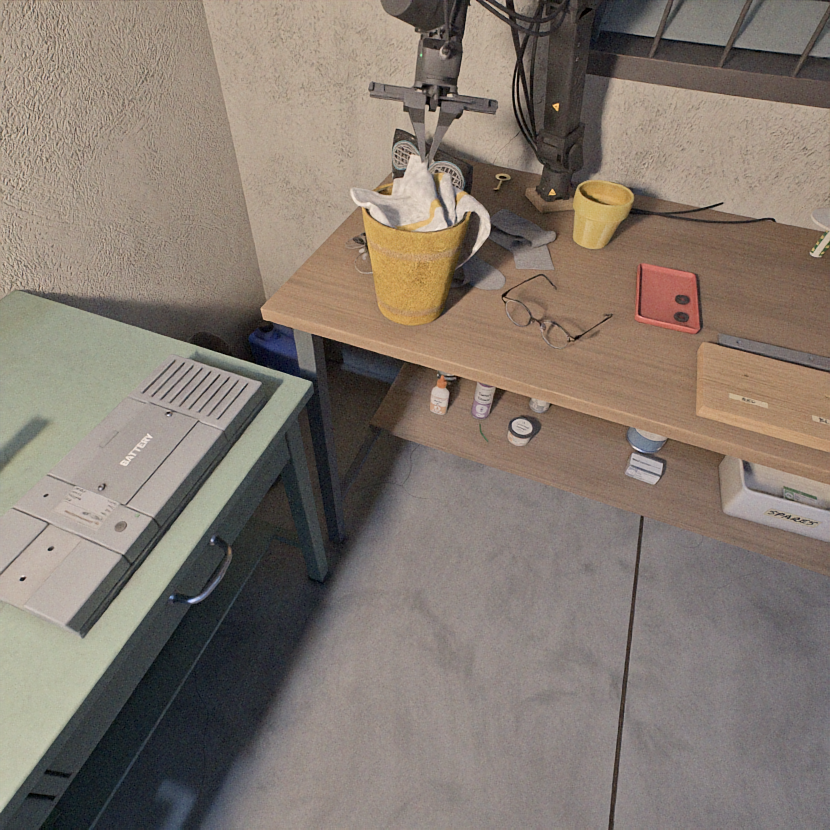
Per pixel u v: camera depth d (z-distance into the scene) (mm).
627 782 1128
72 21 944
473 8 1019
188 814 1065
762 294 897
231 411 746
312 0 1112
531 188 1086
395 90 674
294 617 1335
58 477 662
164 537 663
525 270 914
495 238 977
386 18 1086
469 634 1323
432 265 700
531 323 818
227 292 1628
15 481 708
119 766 947
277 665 1257
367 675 1251
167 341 905
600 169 1147
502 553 1475
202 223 1422
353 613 1348
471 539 1500
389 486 1608
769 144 1005
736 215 1082
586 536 1519
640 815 1092
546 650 1304
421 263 692
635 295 879
